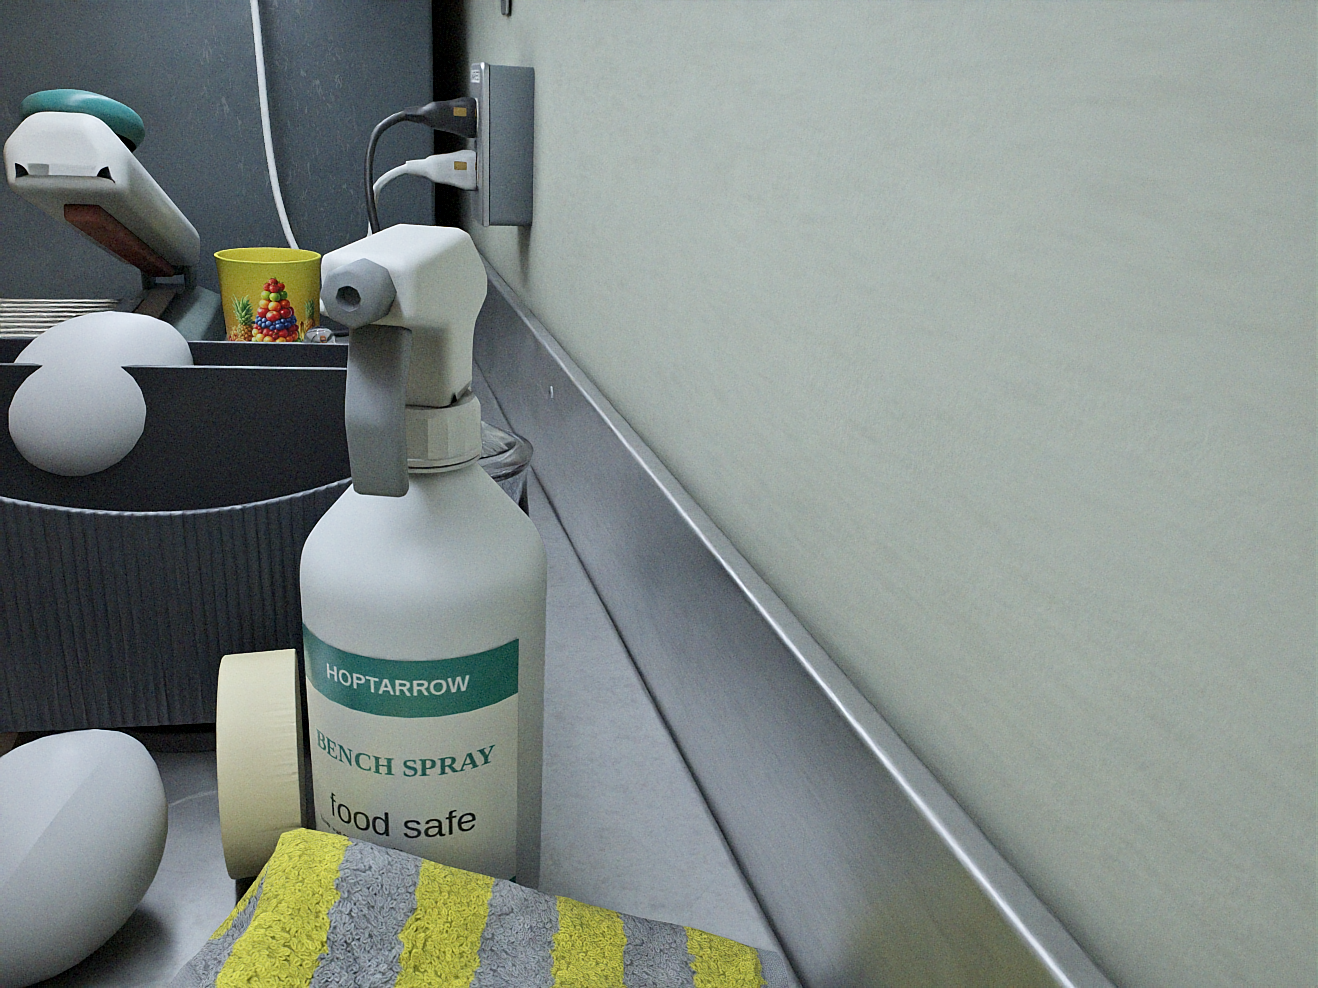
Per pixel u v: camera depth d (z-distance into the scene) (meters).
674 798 0.422
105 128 0.661
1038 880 0.241
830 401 0.333
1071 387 0.222
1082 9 0.214
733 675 0.389
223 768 0.331
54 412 0.398
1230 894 0.188
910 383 0.285
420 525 0.295
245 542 0.392
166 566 0.390
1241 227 0.179
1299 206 0.168
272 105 1.086
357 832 0.318
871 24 0.297
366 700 0.300
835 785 0.310
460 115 0.801
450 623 0.293
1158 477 0.200
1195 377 0.190
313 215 1.134
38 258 1.076
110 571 0.387
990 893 0.237
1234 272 0.181
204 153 1.084
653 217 0.509
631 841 0.397
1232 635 0.185
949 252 0.264
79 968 0.326
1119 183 0.206
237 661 0.359
